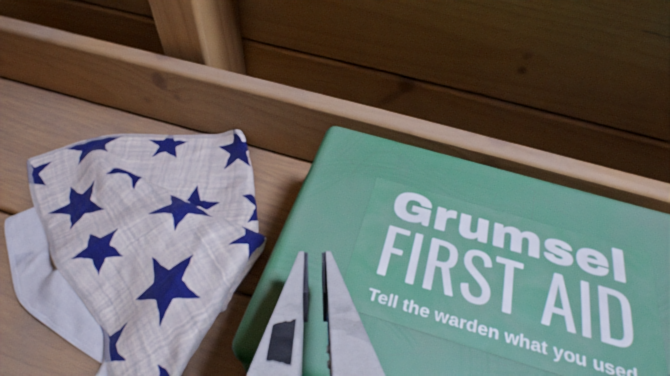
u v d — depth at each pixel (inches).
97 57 14.31
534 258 9.63
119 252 11.76
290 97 13.18
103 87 15.50
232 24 15.45
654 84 13.09
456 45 14.20
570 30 12.66
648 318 8.89
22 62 15.85
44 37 14.48
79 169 14.40
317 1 14.53
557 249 9.80
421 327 8.58
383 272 9.26
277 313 6.28
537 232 10.05
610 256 9.75
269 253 13.06
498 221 10.19
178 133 15.80
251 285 12.41
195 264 11.22
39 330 11.33
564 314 8.86
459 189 10.72
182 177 14.48
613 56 12.84
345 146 11.39
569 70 13.62
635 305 9.05
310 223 9.93
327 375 7.99
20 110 16.13
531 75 14.18
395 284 9.11
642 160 15.32
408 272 9.29
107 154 14.46
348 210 10.19
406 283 9.13
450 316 8.74
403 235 9.84
